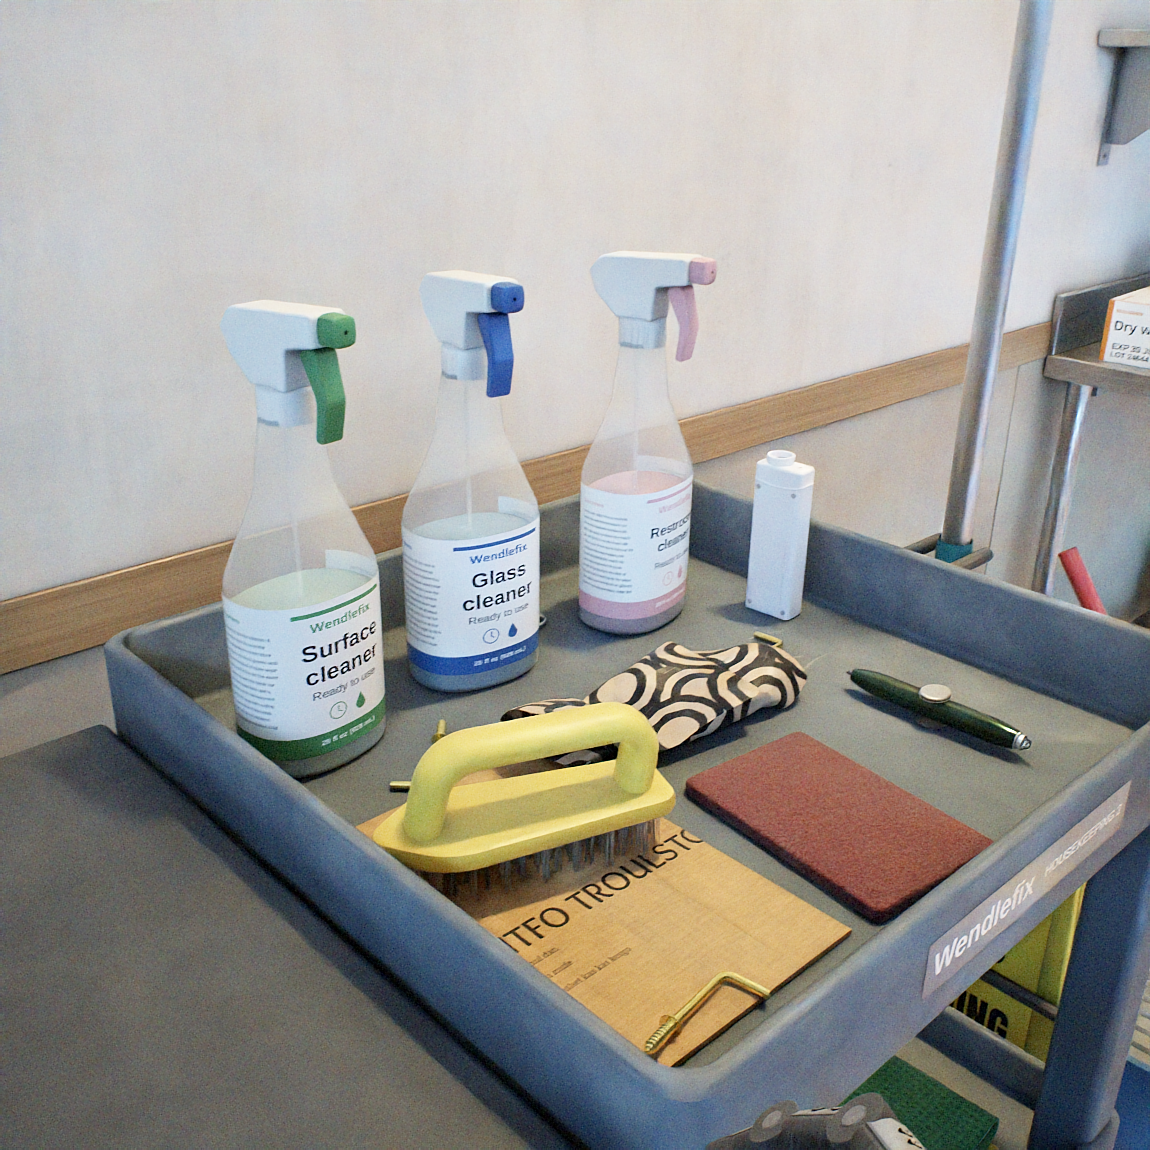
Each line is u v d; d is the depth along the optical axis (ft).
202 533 3.150
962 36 4.788
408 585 2.666
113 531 2.980
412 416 3.501
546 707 2.388
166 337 2.922
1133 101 5.709
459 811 2.068
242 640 2.278
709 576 3.348
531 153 3.507
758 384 4.569
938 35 4.678
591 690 2.744
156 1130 1.566
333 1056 1.685
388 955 1.867
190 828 2.167
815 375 4.803
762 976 1.887
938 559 3.208
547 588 3.256
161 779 2.311
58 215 2.668
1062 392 6.357
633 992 1.850
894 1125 0.977
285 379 2.149
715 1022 1.796
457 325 2.472
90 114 2.650
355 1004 1.777
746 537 3.345
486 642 2.682
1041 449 6.392
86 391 2.829
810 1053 1.586
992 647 2.866
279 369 2.144
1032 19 2.675
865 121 4.529
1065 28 5.296
